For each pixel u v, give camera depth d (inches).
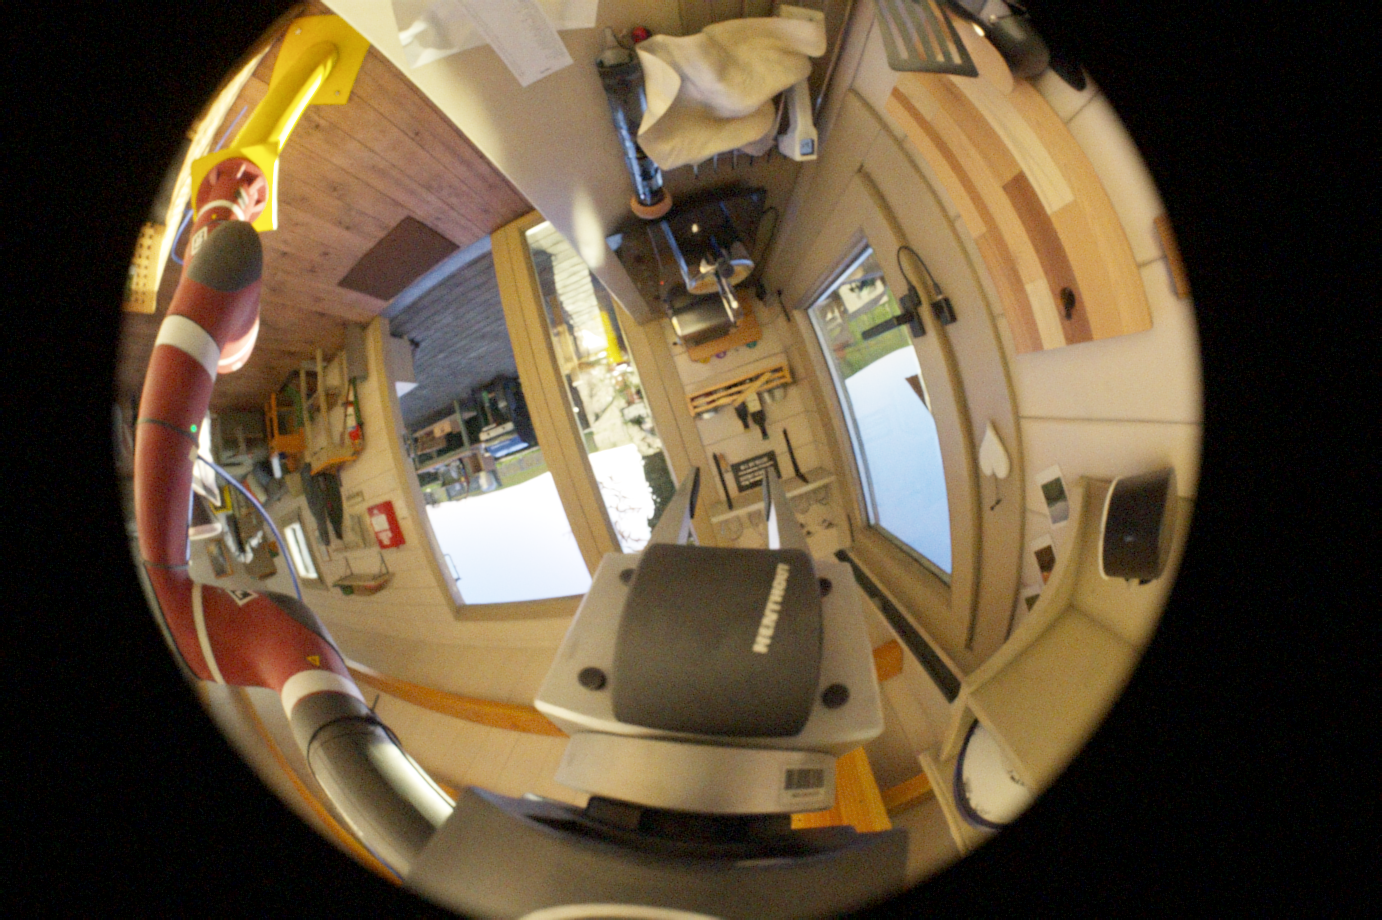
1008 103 3.16
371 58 12.67
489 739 34.75
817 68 11.77
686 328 49.70
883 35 3.55
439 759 27.30
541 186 18.64
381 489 70.30
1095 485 4.88
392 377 71.97
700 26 8.81
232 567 75.07
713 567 2.45
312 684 3.39
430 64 6.51
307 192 24.74
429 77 7.19
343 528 74.72
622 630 2.04
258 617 3.68
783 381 51.42
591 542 60.31
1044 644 4.78
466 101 9.71
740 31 8.64
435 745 30.77
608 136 16.09
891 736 19.73
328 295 50.22
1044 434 8.76
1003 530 11.90
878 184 14.95
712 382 57.72
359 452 71.89
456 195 47.72
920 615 23.39
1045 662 3.91
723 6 7.44
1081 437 6.10
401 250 53.22
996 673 5.91
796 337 44.73
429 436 196.57
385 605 72.20
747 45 9.60
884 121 11.45
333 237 37.60
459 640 67.20
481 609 64.75
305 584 83.86
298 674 3.30
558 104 12.38
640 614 2.11
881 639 36.57
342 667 5.38
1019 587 10.09
